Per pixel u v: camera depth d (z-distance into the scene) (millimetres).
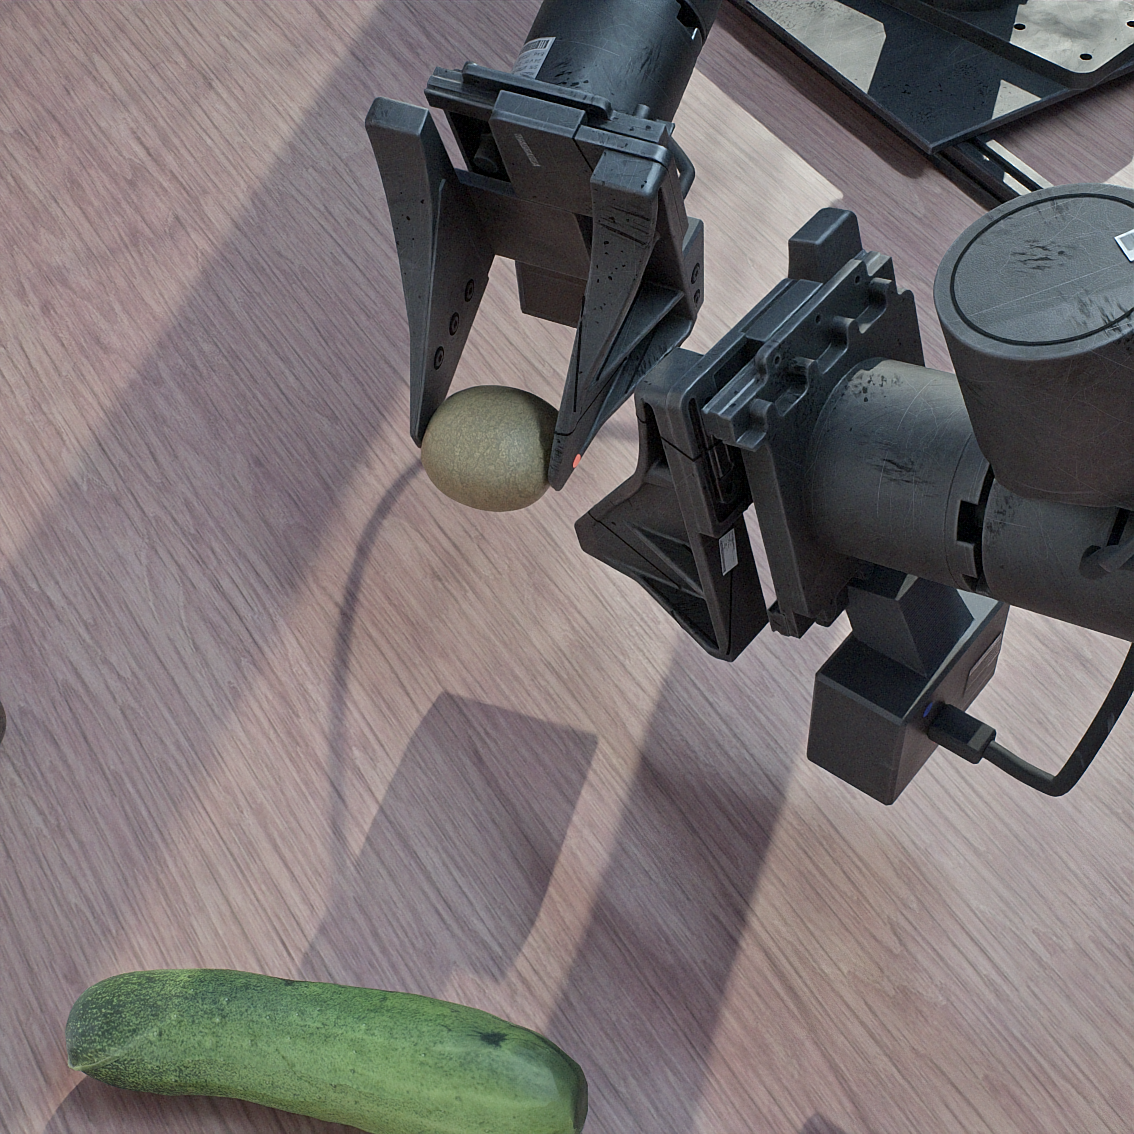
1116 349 412
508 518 785
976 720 581
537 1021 629
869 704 563
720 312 869
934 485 497
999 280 434
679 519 567
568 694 722
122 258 909
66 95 1003
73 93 1004
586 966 643
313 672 733
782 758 698
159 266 904
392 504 793
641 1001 633
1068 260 430
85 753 710
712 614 555
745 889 661
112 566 774
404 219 629
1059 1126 599
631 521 587
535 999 635
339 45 1027
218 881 670
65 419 834
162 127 981
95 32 1044
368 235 915
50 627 753
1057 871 662
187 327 873
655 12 629
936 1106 605
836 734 583
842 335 522
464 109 610
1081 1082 609
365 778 698
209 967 647
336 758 705
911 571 521
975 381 435
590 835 678
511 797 690
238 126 979
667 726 710
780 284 528
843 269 526
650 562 595
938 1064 614
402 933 653
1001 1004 628
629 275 605
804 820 680
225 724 717
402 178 618
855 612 572
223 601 759
